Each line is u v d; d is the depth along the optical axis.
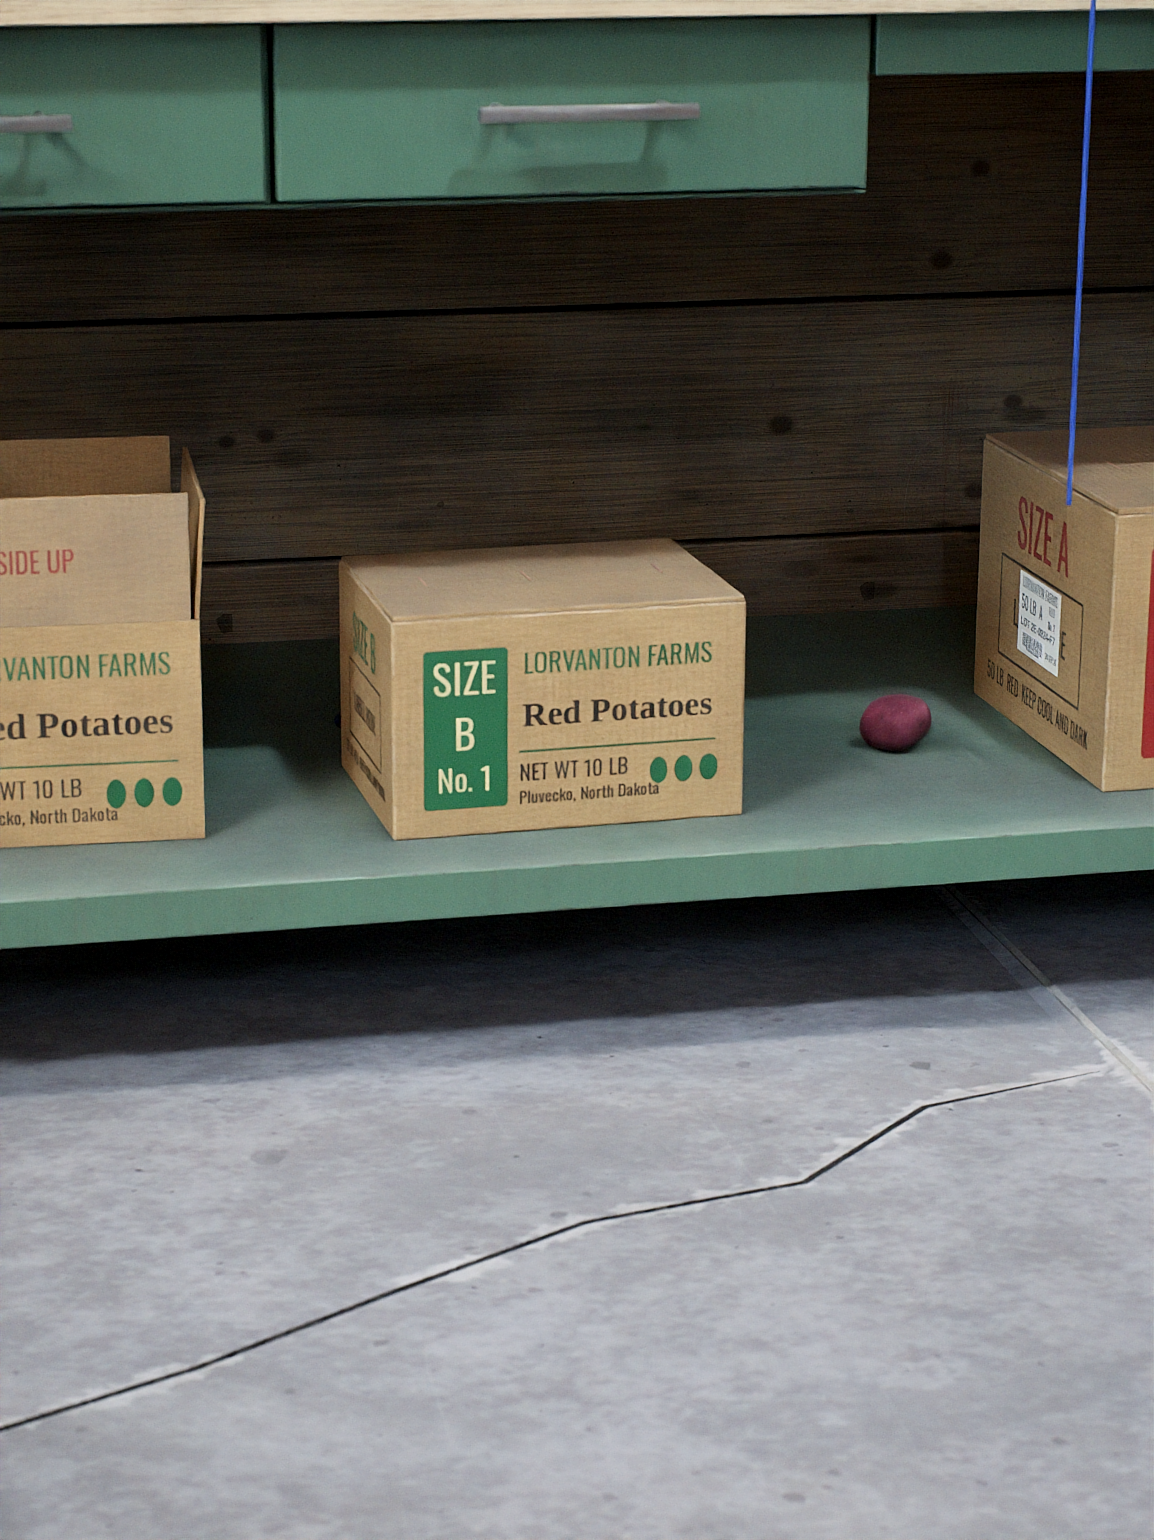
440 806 2.933
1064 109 3.593
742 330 3.585
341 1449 2.285
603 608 2.922
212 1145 2.756
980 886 3.359
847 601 3.695
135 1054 2.937
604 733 2.952
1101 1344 2.439
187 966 3.138
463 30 2.669
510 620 2.903
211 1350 2.419
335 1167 2.716
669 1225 2.618
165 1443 2.291
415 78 2.672
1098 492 3.058
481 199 2.729
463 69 2.678
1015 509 3.232
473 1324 2.459
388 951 3.178
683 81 2.718
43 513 2.830
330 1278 2.528
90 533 2.842
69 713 2.884
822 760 3.160
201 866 2.868
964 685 3.399
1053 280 3.642
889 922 3.264
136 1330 2.447
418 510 3.563
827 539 3.671
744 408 3.609
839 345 3.612
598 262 3.531
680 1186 2.686
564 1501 2.221
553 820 2.962
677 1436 2.304
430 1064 2.919
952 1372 2.394
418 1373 2.388
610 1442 2.296
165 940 3.202
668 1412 2.336
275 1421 2.321
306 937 3.212
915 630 3.595
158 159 2.646
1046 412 3.683
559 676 2.928
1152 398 3.704
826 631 3.589
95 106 2.625
